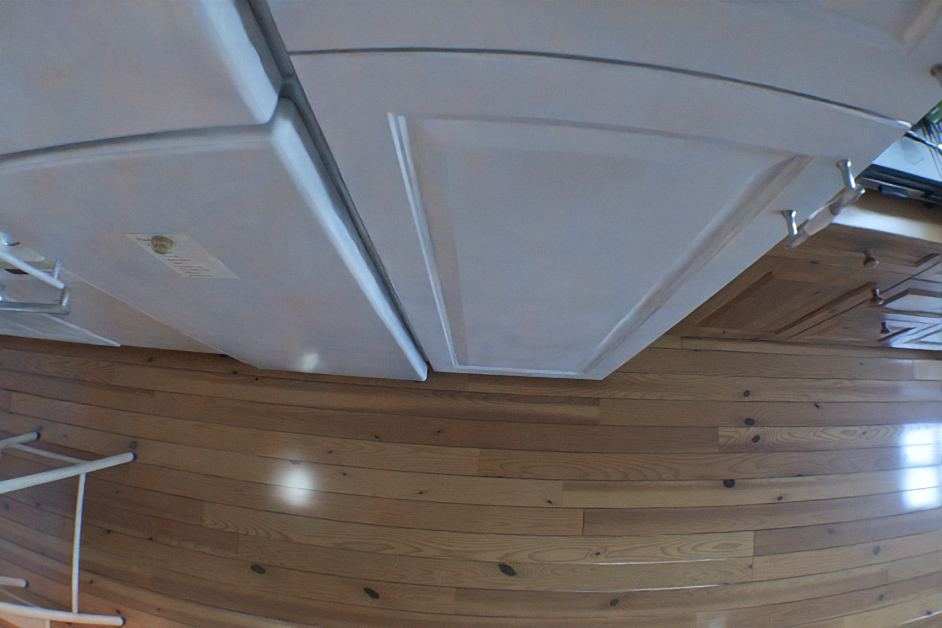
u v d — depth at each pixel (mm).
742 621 1270
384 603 1287
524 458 1419
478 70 309
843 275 922
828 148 342
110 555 1280
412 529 1353
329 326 889
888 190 679
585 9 253
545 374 1344
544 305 786
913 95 263
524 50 289
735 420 1457
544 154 402
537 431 1443
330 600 1283
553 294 734
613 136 378
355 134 382
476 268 654
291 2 249
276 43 326
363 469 1401
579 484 1399
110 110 300
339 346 1046
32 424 1393
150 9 217
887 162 664
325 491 1381
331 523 1351
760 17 237
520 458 1419
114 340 1314
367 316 813
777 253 860
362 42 285
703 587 1306
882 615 1251
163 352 1488
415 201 493
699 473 1409
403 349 1044
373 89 329
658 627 1272
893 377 1502
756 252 543
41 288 828
